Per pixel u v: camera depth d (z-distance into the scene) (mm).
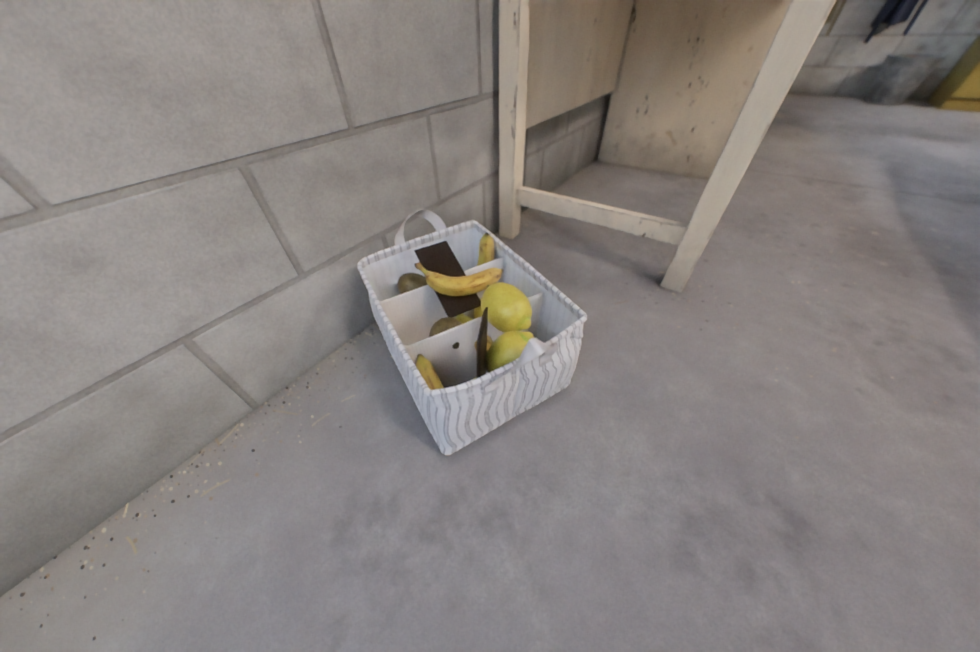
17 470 382
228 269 483
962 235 1023
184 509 487
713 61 1201
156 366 456
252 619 394
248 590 414
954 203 1193
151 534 463
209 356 509
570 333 491
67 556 446
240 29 393
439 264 619
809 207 1197
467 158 835
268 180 481
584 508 475
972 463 509
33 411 375
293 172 505
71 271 357
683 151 1417
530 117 945
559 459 529
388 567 429
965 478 493
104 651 376
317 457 541
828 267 911
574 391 626
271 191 490
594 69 1174
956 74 2317
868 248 980
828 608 389
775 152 1685
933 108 2353
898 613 385
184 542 455
